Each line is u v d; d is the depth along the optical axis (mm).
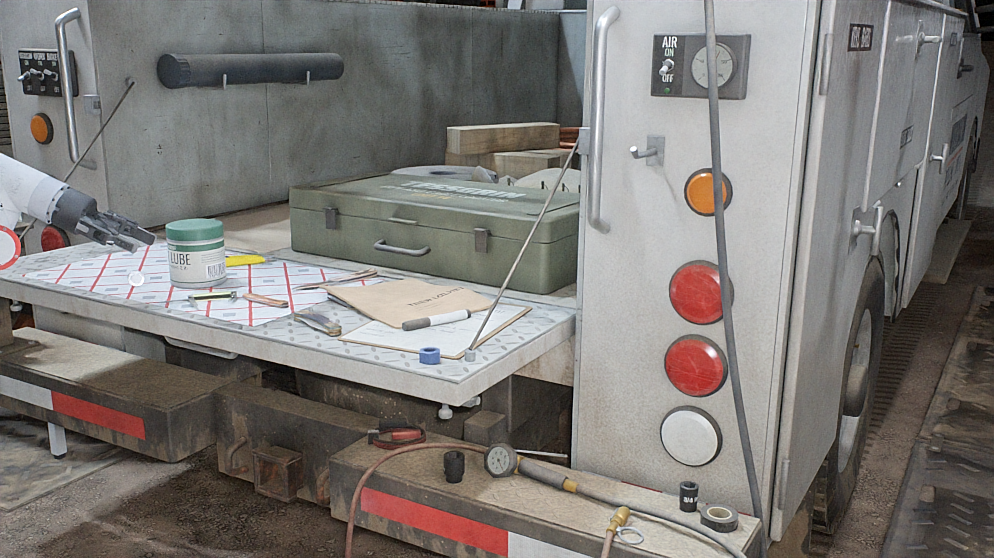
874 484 2883
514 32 3834
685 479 1633
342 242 2051
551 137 3407
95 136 2164
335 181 2175
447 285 1869
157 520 2618
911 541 2550
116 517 2631
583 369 1688
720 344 1544
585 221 1622
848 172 1675
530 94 4029
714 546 1465
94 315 1764
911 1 2140
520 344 1518
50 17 2215
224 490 2792
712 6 1388
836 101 1481
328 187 2108
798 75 1388
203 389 2082
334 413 1958
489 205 1910
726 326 1478
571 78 4200
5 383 2262
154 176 2355
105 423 2092
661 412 1627
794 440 1581
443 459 1657
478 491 1631
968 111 4745
